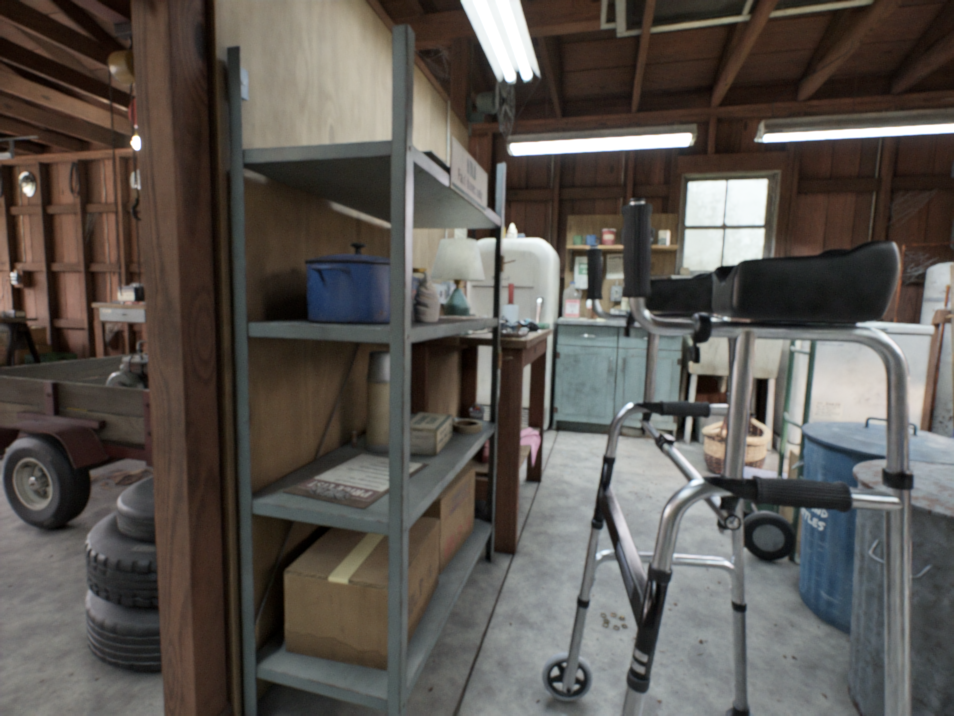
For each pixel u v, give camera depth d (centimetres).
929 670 105.1
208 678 105.0
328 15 132.6
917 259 360.7
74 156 547.5
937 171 352.6
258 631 117.9
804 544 167.1
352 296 105.3
